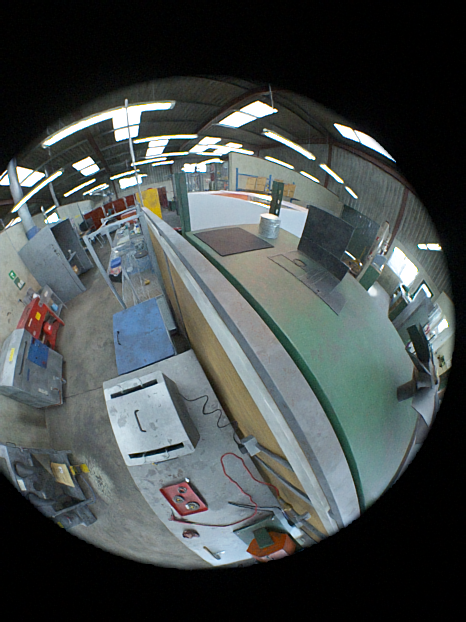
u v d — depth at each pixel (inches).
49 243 60.24
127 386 20.24
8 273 33.13
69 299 109.44
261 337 7.54
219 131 100.69
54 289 91.01
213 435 23.92
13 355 25.93
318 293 9.32
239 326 8.04
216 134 113.30
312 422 4.50
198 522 8.50
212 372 29.55
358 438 2.83
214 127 85.67
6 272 30.58
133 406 18.20
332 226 8.16
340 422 4.00
